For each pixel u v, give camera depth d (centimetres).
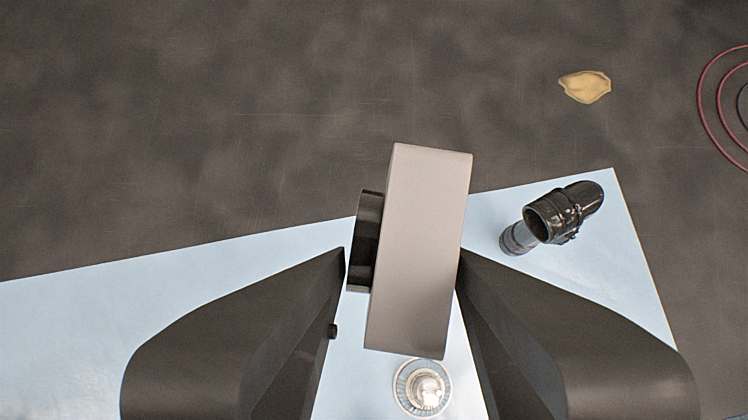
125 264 41.3
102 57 47.1
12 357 39.0
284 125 45.4
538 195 43.9
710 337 40.7
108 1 48.9
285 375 11.1
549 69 47.8
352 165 44.4
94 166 43.9
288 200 43.3
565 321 8.3
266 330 8.3
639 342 7.3
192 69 46.9
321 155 44.6
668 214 43.8
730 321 41.1
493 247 42.4
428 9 49.4
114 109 45.5
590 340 7.5
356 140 45.1
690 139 45.9
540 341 7.6
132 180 43.6
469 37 48.6
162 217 42.7
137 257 41.5
